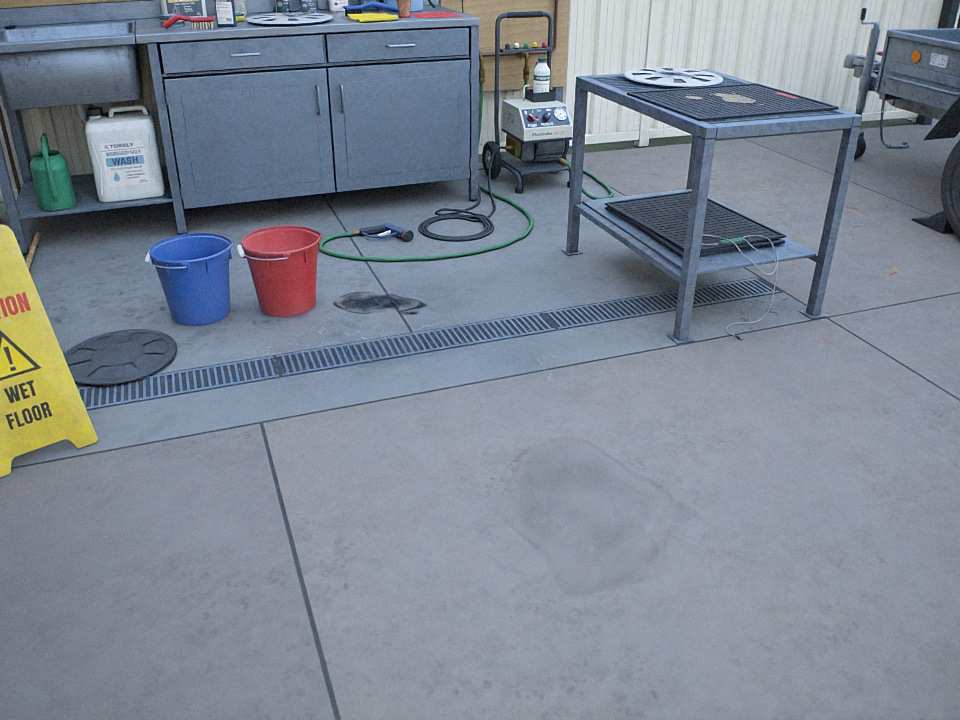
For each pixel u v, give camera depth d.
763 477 2.172
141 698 1.548
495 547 1.933
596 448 2.287
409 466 2.210
